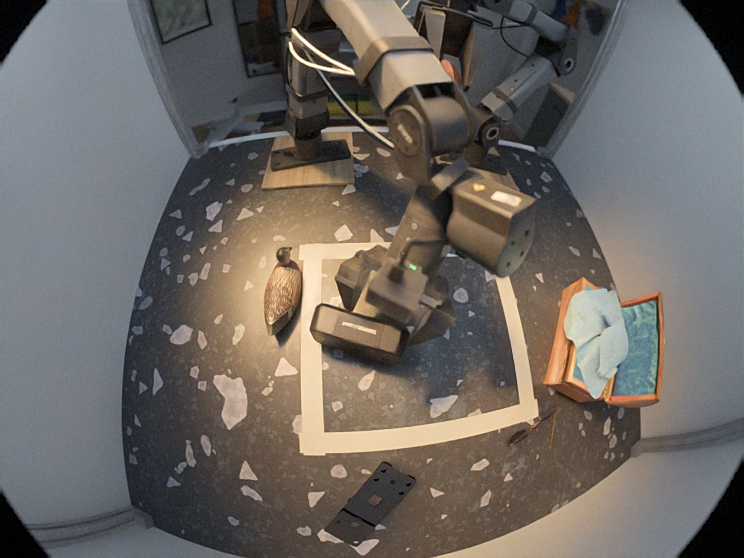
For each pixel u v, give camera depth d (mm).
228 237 462
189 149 556
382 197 516
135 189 380
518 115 2072
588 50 861
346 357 376
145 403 311
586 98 409
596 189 485
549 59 297
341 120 1896
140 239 414
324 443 318
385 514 260
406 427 333
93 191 261
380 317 406
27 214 120
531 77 345
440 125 173
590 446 294
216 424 316
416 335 293
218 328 384
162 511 222
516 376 366
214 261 438
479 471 298
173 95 407
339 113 1872
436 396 354
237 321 392
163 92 380
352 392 354
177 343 366
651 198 306
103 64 172
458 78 232
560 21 213
